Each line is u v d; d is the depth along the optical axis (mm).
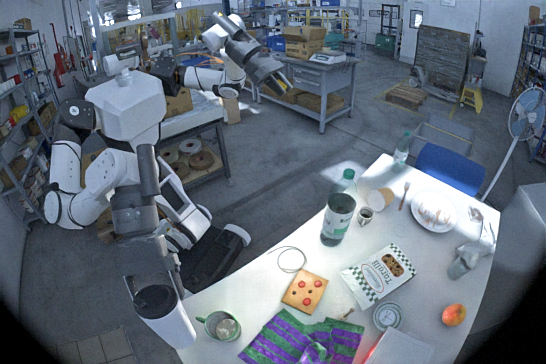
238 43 549
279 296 487
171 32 2237
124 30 7618
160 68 773
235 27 529
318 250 615
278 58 2719
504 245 504
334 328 377
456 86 3501
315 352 295
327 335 336
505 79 3311
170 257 303
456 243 502
